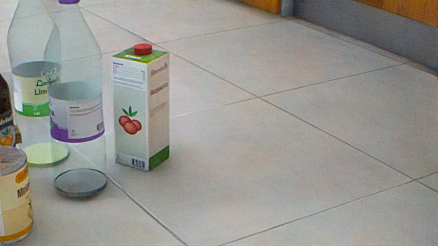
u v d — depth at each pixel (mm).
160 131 1309
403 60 1812
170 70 1773
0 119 1184
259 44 1934
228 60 1827
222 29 2057
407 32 1794
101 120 1206
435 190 1236
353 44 1925
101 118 1205
